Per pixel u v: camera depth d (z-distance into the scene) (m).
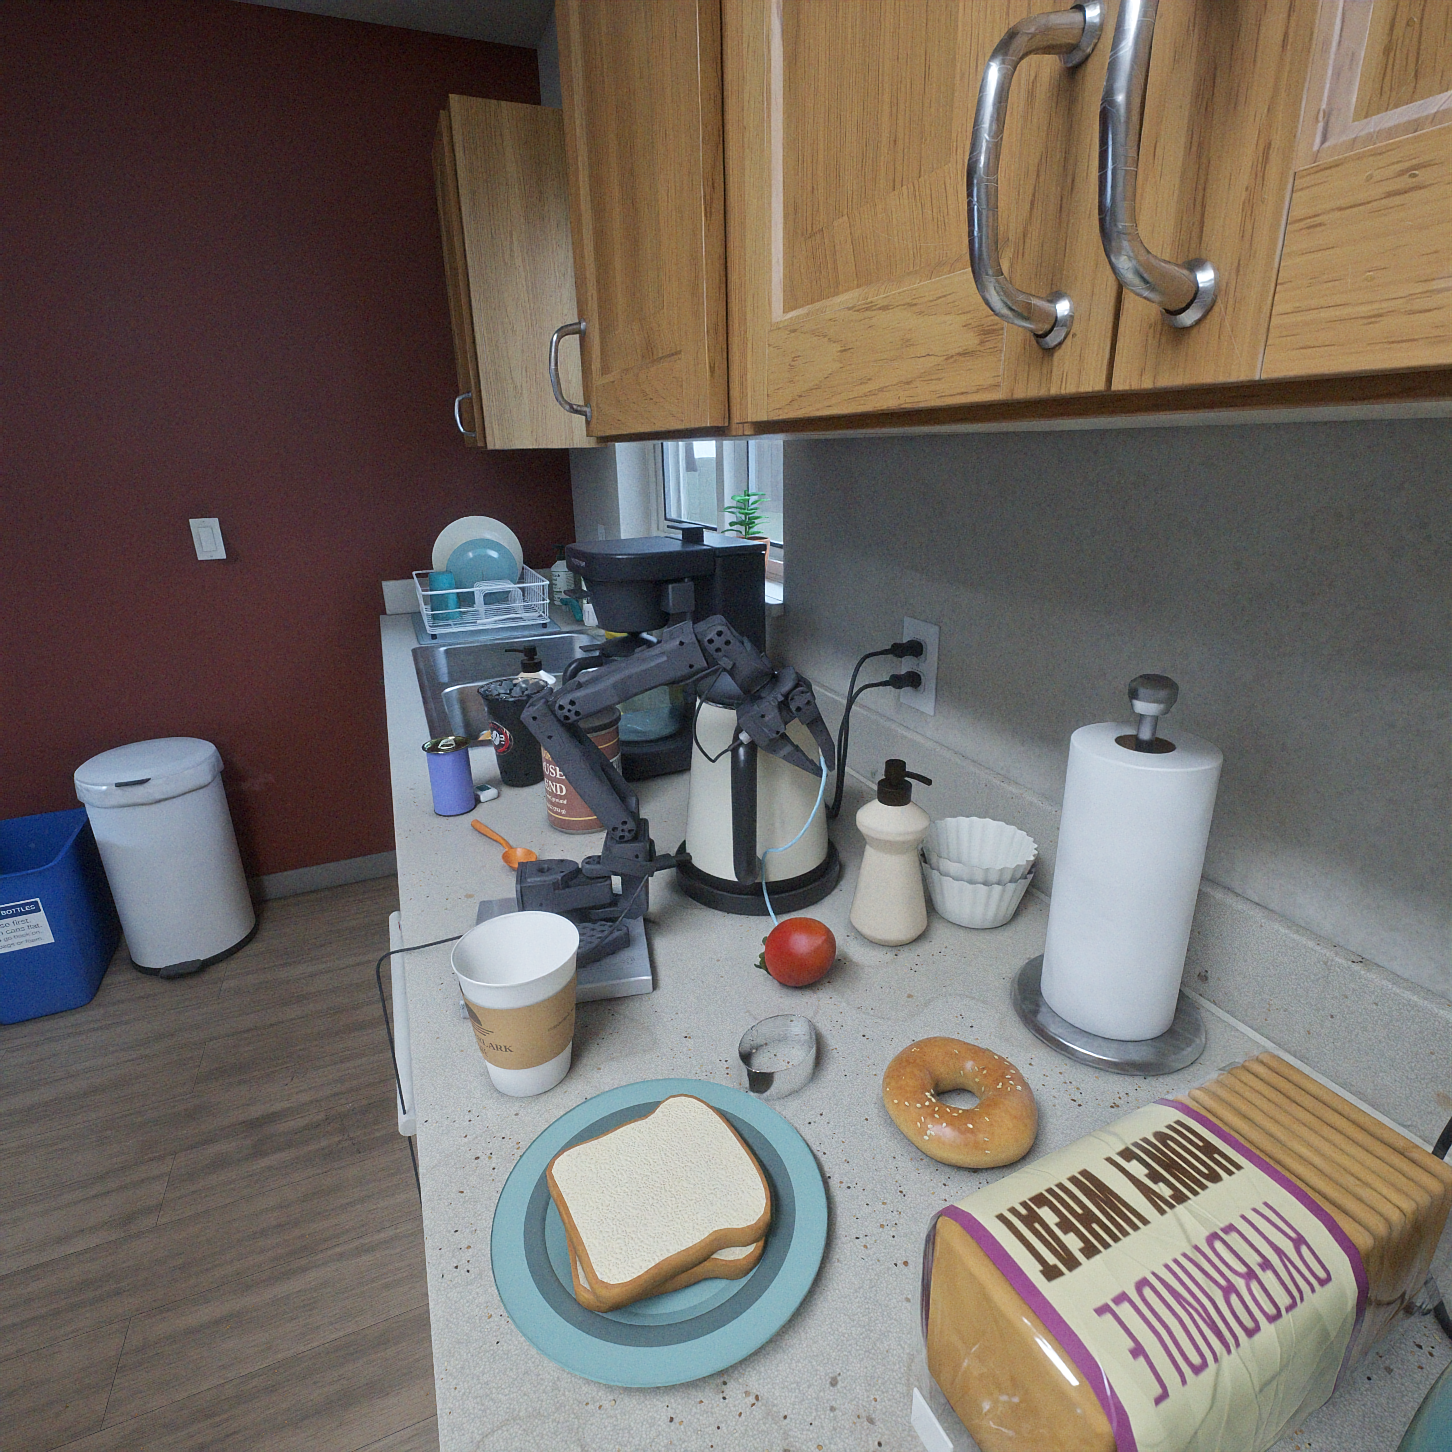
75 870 2.110
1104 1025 0.608
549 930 0.617
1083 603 0.748
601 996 0.683
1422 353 0.211
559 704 0.659
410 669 1.754
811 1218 0.470
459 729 1.624
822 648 1.221
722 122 0.596
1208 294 0.258
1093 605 0.737
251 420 2.213
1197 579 0.639
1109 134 0.236
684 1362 0.397
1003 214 0.346
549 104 2.193
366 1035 1.971
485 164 1.849
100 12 1.868
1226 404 0.281
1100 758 0.560
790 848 0.801
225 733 2.409
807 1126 0.553
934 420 0.426
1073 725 0.781
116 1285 1.382
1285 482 0.566
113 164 1.952
